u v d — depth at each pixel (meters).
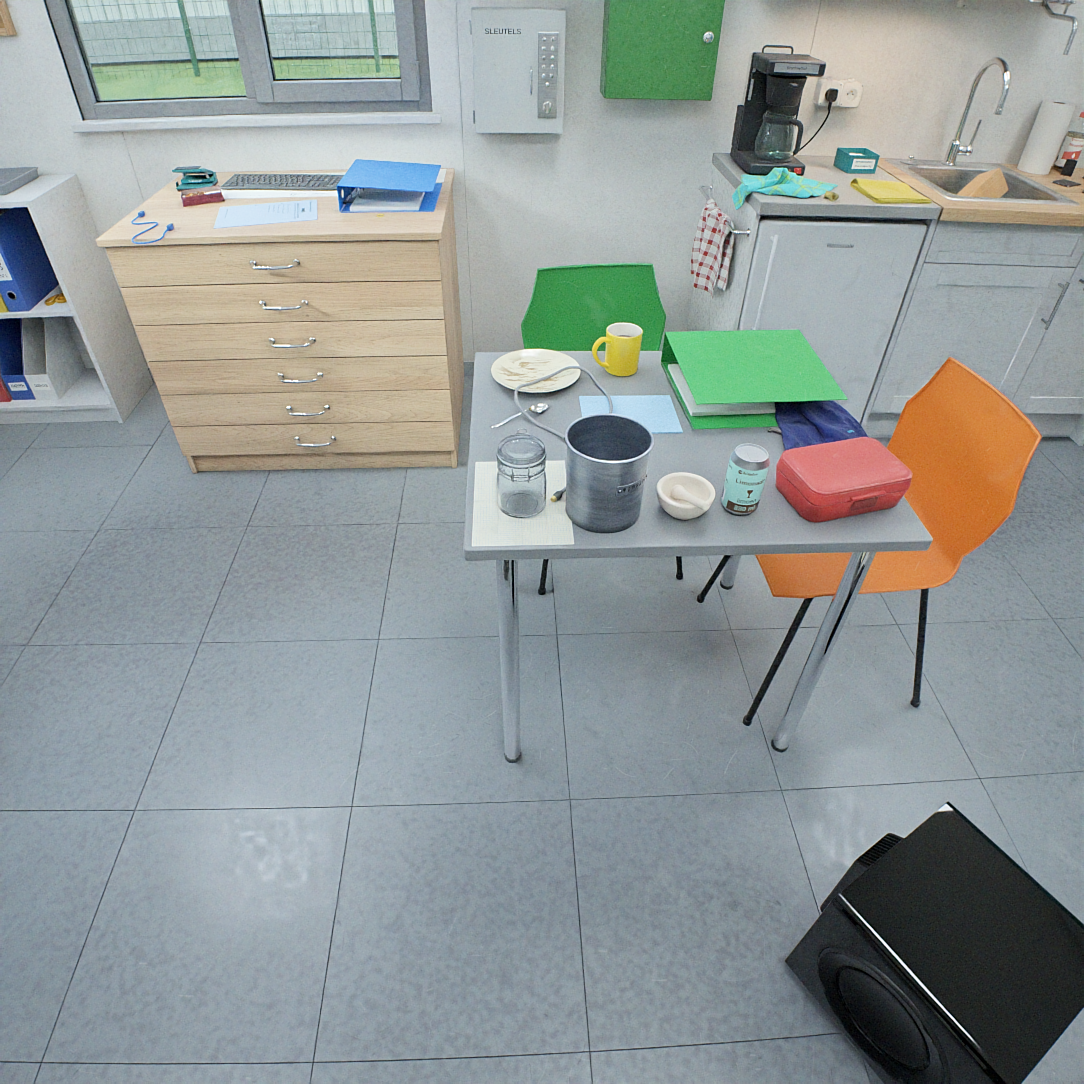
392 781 1.630
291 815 1.561
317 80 2.313
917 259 2.228
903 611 2.059
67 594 2.056
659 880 1.467
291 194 2.241
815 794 1.618
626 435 1.184
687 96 2.254
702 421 1.435
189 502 2.390
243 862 1.478
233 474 2.514
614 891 1.449
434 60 2.276
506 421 1.418
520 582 2.127
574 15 2.209
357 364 2.242
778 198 2.080
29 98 2.265
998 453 1.429
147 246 1.956
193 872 1.458
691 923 1.402
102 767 1.635
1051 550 2.273
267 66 2.254
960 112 2.438
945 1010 0.981
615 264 1.935
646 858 1.503
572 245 2.714
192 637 1.942
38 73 2.218
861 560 1.271
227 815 1.556
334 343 2.189
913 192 2.156
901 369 2.490
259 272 2.027
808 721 1.769
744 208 2.199
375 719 1.756
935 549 1.554
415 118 2.360
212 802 1.578
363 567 2.165
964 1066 0.964
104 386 2.650
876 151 2.522
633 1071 1.210
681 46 2.157
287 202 2.171
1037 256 2.224
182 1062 1.200
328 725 1.740
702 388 1.414
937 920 1.076
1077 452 2.719
